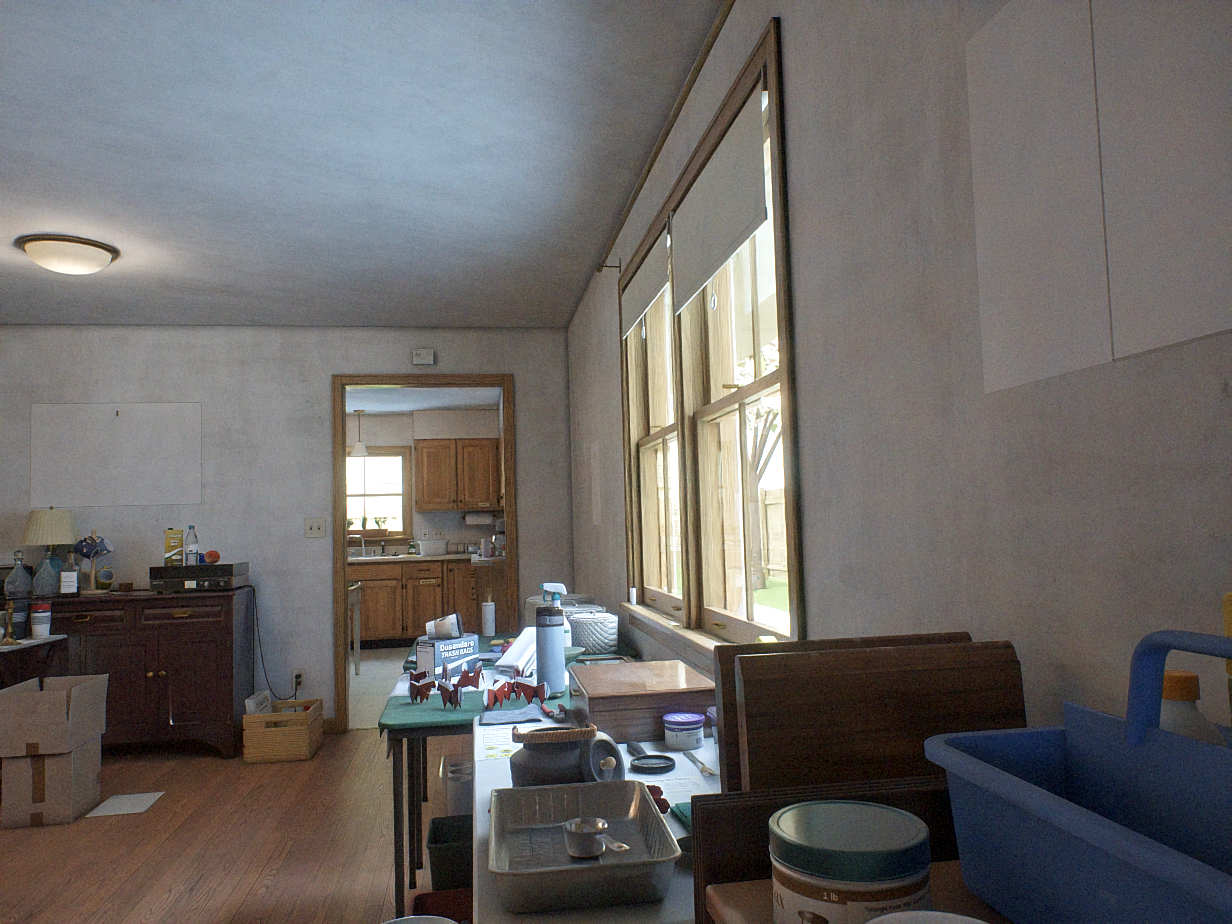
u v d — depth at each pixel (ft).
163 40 7.289
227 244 12.472
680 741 5.785
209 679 15.531
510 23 7.193
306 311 16.399
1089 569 2.952
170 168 9.833
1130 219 2.738
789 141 5.607
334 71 7.862
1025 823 1.859
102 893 9.791
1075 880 1.713
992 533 3.499
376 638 29.007
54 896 9.748
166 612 15.485
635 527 11.385
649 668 6.974
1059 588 3.105
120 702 15.271
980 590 3.590
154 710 15.347
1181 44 2.530
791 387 5.571
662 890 3.481
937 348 3.883
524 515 18.051
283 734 15.223
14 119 8.580
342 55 7.602
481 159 9.842
